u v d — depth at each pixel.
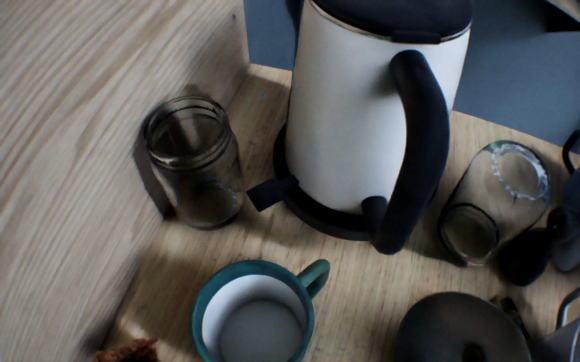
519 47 0.981
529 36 0.931
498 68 1.081
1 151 0.165
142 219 0.340
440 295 0.259
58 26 0.179
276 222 0.379
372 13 0.203
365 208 0.316
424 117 0.183
